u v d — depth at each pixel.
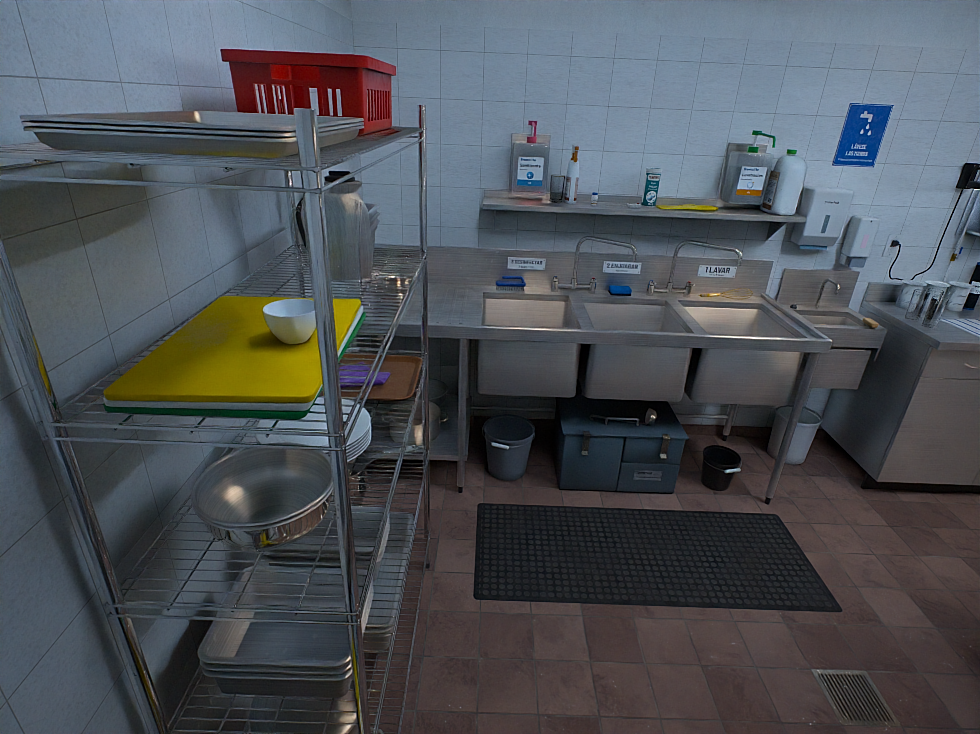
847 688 1.956
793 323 2.676
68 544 0.904
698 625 2.170
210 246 1.325
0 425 0.768
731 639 2.118
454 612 2.179
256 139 0.678
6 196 0.763
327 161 0.717
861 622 2.214
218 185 0.650
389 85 1.453
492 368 2.573
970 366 2.583
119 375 0.939
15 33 0.767
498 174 2.802
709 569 2.430
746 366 2.559
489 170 2.794
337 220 1.387
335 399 0.776
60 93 0.850
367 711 1.083
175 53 1.150
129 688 1.079
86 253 0.918
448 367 3.272
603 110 2.672
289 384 0.851
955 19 2.501
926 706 1.907
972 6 2.479
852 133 2.705
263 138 0.678
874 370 2.955
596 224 2.906
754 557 2.506
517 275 3.005
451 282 3.025
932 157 2.753
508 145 2.743
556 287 2.961
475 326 2.414
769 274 2.993
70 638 0.916
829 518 2.780
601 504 2.807
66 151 0.691
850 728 1.828
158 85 1.096
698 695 1.910
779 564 2.473
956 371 2.629
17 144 0.736
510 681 1.928
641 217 2.889
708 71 2.597
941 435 2.783
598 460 2.806
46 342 0.842
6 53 0.754
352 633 0.977
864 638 2.146
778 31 2.526
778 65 2.584
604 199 2.840
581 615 2.192
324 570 1.372
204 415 0.825
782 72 2.597
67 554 0.902
